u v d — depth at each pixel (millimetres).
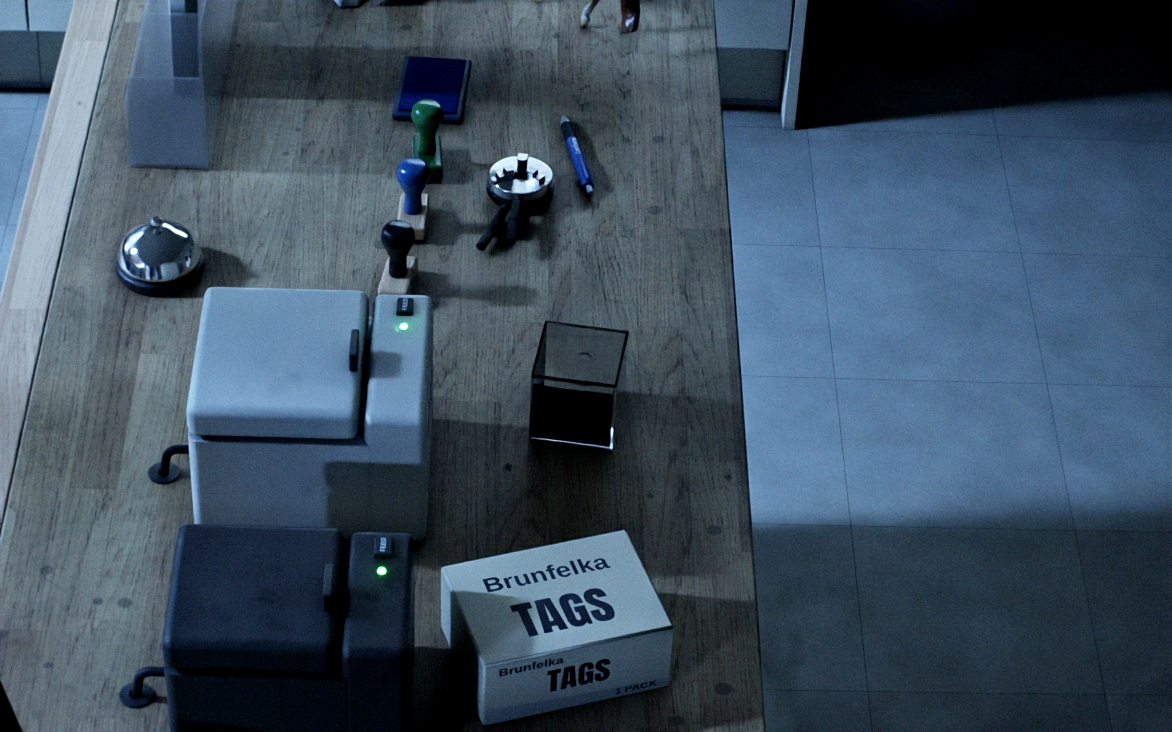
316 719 2221
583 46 3053
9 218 4257
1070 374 4071
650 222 2819
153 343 2648
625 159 2898
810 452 3922
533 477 2527
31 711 2286
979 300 4194
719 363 2657
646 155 2905
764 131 4500
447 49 3039
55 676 2318
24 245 2754
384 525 2436
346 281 2729
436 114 2823
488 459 2543
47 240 2761
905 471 3899
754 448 3924
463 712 2308
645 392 2622
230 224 2791
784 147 4469
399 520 2432
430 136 2843
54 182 2834
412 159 2758
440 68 2991
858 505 3843
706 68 3030
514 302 2715
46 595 2389
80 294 2699
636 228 2810
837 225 4320
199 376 2385
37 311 2677
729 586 2431
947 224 4333
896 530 3808
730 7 4356
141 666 2331
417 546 2454
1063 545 3797
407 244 2672
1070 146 4505
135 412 2573
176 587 2214
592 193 2843
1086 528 3824
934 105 4576
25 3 4345
